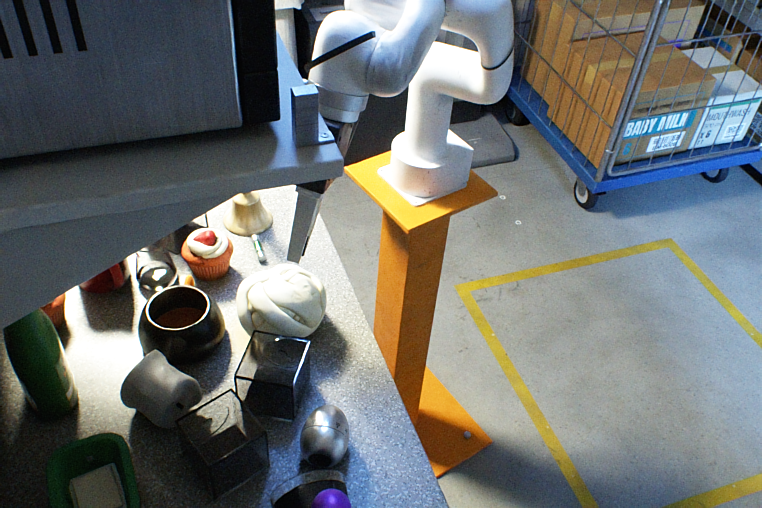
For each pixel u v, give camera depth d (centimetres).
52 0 49.1
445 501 88.8
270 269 104.0
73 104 54.5
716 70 269.9
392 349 171.1
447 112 129.0
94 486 85.9
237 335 105.2
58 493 82.1
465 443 198.0
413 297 158.6
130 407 93.4
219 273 111.9
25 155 56.1
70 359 100.6
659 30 214.4
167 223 64.1
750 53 291.3
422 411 204.4
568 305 239.1
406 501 88.4
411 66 86.3
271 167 59.2
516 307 237.1
